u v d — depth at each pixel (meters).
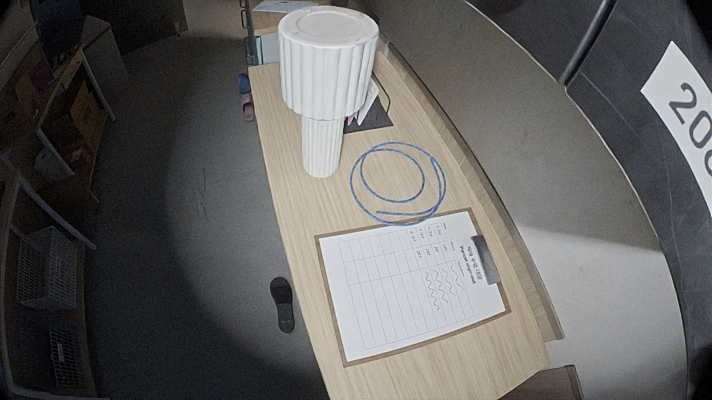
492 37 0.425
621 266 0.282
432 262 0.510
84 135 1.370
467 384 0.408
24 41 0.746
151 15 2.053
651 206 0.075
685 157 0.054
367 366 0.417
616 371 0.271
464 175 0.623
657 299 0.214
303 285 0.473
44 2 1.482
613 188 0.285
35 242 1.015
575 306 0.373
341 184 0.579
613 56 0.075
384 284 0.483
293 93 0.380
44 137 0.859
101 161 1.558
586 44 0.089
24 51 0.783
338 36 0.324
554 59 0.108
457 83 0.562
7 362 0.317
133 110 1.810
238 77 2.011
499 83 0.451
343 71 0.340
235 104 1.889
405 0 0.631
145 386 0.979
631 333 0.255
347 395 0.391
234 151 1.685
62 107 1.316
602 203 0.307
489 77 0.469
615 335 0.285
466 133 0.583
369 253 0.508
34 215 1.043
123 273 1.236
